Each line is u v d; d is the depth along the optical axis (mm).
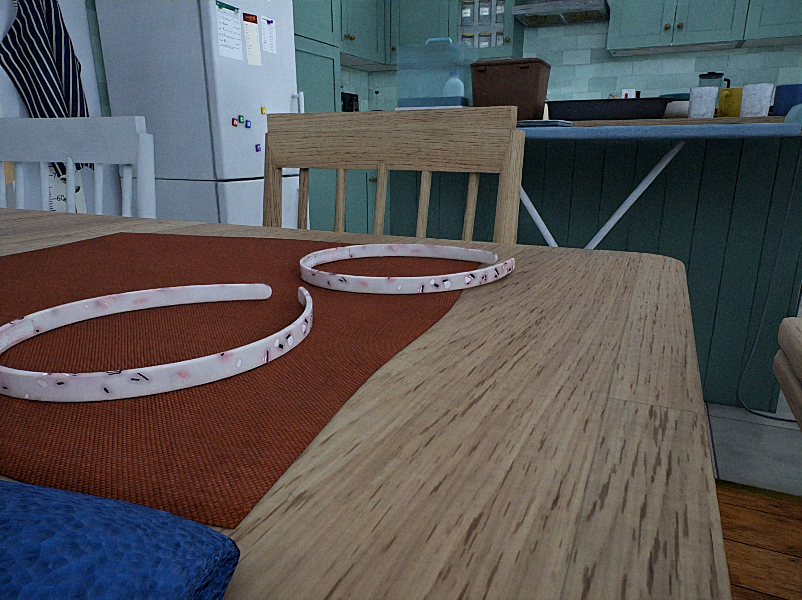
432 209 2135
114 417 179
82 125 983
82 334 258
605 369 219
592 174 1874
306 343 245
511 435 169
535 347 243
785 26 3439
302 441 164
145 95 2574
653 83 4068
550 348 242
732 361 1842
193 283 354
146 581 86
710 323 1840
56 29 2346
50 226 601
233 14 2451
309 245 486
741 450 1609
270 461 154
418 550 122
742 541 1242
